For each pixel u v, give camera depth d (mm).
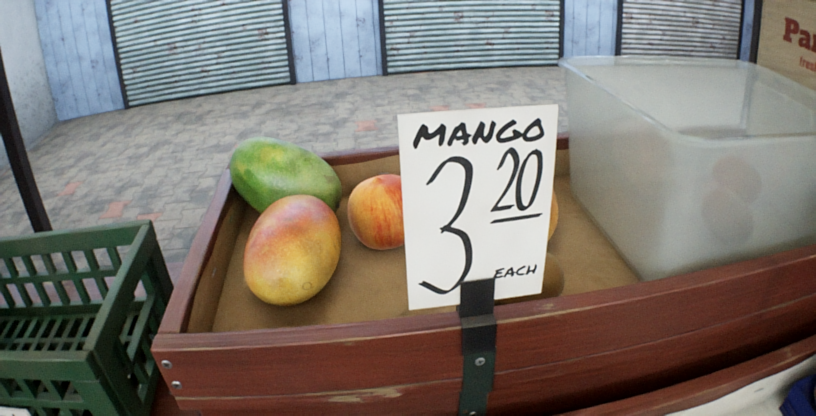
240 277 458
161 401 420
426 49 4705
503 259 308
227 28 4383
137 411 367
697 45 4907
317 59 4659
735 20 4788
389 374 333
